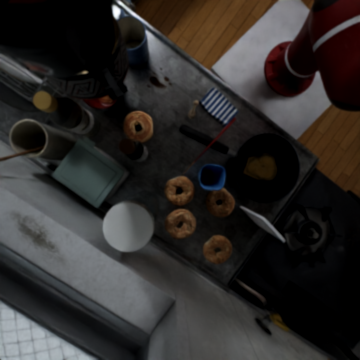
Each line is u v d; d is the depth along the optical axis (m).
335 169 1.504
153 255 0.497
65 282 0.359
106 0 0.140
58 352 0.295
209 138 0.503
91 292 0.364
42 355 0.278
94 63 0.203
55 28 0.116
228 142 0.582
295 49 0.613
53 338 0.308
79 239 0.356
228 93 0.572
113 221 0.334
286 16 0.745
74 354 0.307
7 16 0.109
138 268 0.399
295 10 0.746
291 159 0.573
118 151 0.561
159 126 0.565
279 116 0.768
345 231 0.673
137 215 0.336
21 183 0.399
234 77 0.746
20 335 0.281
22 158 0.506
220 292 0.559
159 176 0.574
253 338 0.444
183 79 0.561
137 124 0.560
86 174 0.446
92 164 0.445
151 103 0.559
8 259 0.345
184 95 0.564
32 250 0.351
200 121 0.572
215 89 0.561
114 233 0.336
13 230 0.347
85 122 0.456
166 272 0.460
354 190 1.526
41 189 0.429
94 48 0.168
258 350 0.411
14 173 0.415
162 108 0.562
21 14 0.111
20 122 0.407
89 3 0.131
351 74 0.400
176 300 0.375
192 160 0.578
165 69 0.555
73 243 0.356
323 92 0.774
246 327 0.470
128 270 0.366
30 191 0.394
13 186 0.371
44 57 0.127
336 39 0.412
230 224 0.598
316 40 0.451
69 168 0.442
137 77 0.551
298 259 0.667
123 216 0.335
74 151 0.442
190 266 0.567
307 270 0.672
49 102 0.347
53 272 0.357
